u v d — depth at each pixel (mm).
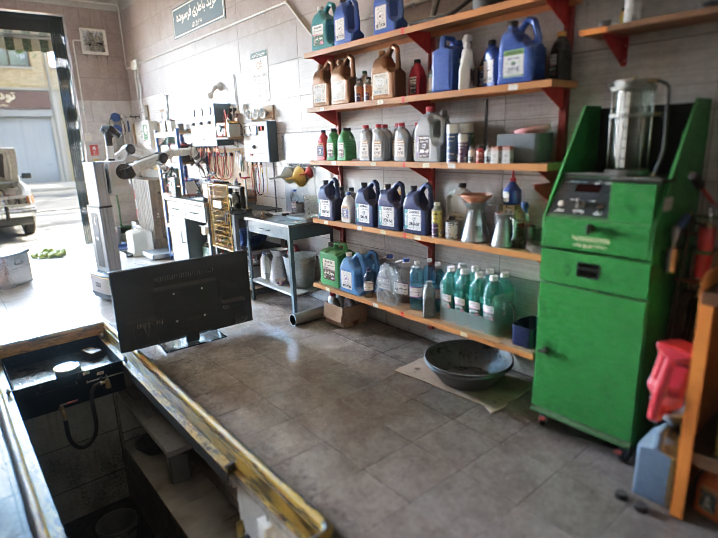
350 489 2071
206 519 3292
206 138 5273
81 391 3377
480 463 2206
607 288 2068
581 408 2258
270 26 4343
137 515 3842
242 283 3832
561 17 2359
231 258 3741
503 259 2963
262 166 4882
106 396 4143
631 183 1925
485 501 1975
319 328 3858
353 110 3679
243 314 3883
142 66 6822
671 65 2135
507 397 2738
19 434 2694
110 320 4198
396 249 3651
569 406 2302
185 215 5167
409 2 3114
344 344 3540
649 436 1955
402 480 2114
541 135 2457
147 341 3453
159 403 2995
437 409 2655
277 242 4930
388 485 2086
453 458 2246
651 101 2218
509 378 2950
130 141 7409
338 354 3378
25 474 2171
